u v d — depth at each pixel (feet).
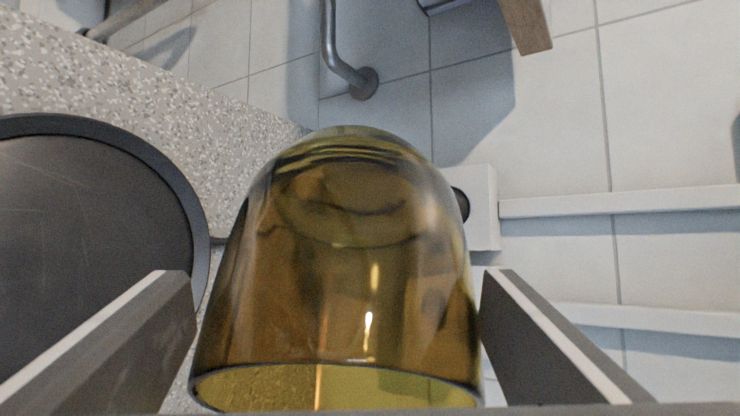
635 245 0.954
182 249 0.966
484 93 1.200
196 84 1.091
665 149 0.943
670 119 0.944
